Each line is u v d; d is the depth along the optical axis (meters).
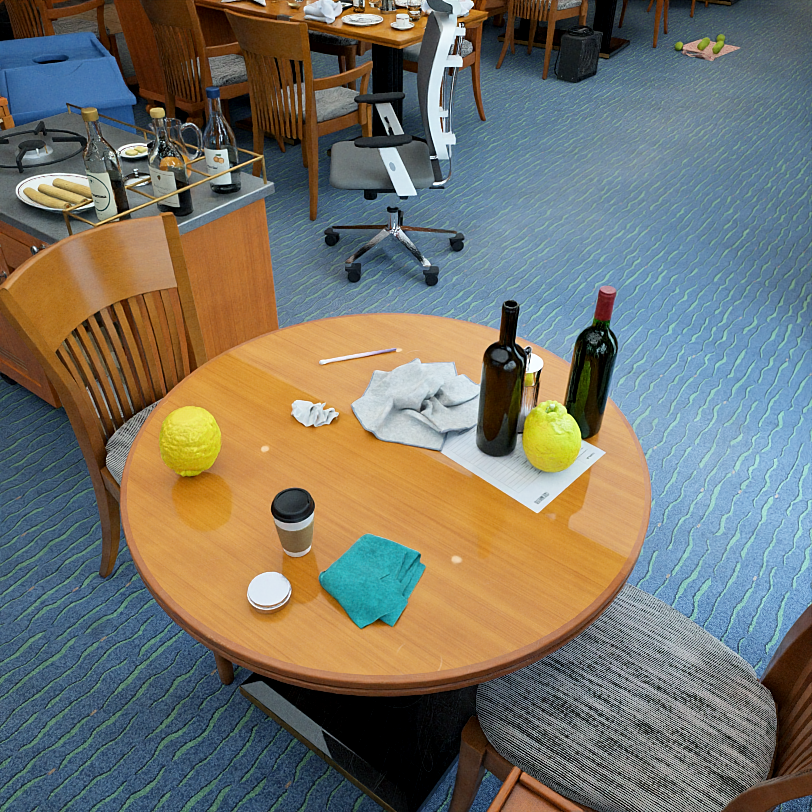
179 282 1.869
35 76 2.921
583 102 5.299
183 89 4.087
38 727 1.778
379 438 1.430
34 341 1.598
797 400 2.750
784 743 1.281
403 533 1.256
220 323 2.223
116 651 1.934
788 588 2.106
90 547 2.195
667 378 2.845
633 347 3.000
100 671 1.891
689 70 5.917
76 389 1.696
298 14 4.034
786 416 2.680
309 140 3.657
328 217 3.867
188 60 3.960
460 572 1.195
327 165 4.390
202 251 2.062
